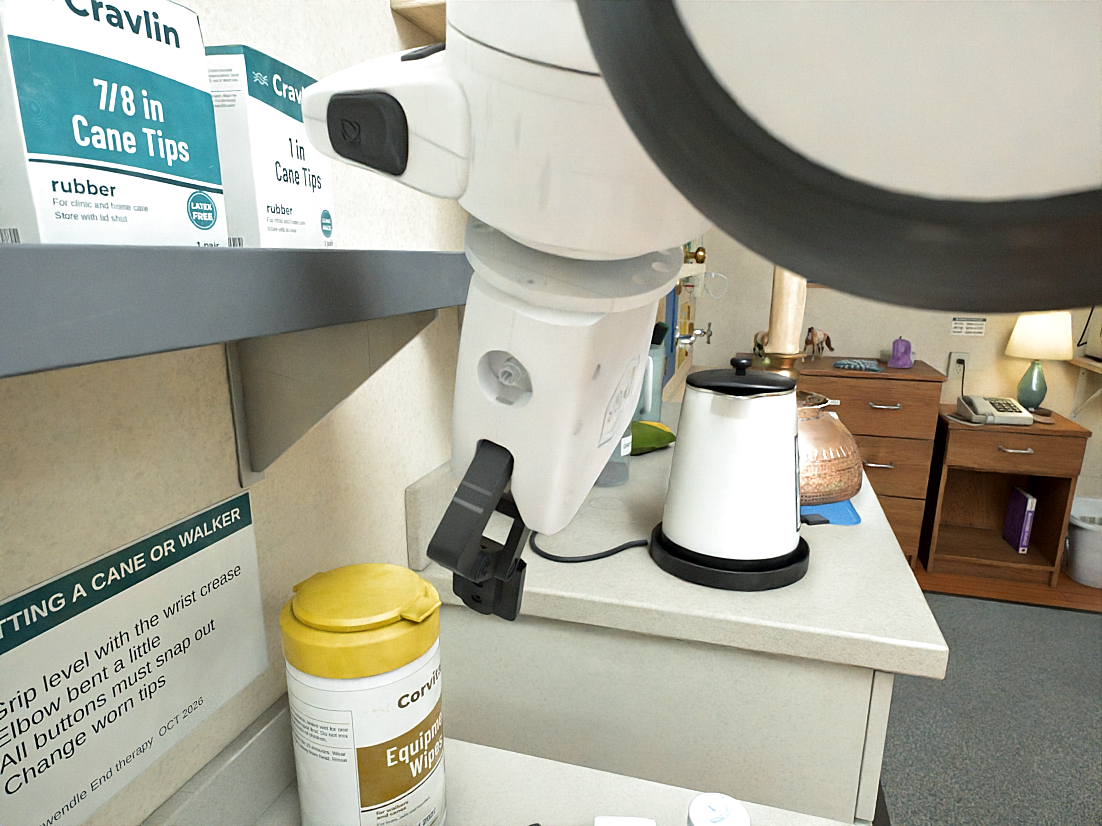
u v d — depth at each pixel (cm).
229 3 46.4
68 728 38.9
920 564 287.2
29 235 24.4
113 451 40.5
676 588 74.1
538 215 18.5
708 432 73.2
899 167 6.2
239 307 22.8
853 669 67.1
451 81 18.0
